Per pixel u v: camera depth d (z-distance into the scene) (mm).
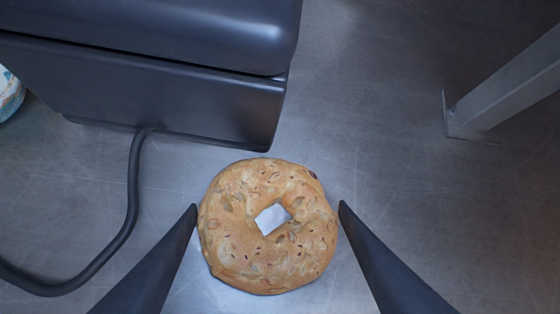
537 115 276
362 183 229
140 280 119
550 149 263
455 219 227
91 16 114
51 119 217
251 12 114
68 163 207
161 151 218
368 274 140
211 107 166
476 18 316
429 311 102
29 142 209
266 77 147
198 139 210
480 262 217
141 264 129
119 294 111
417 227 221
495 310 205
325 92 256
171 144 221
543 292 214
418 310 103
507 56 300
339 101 254
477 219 229
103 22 116
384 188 229
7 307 172
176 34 117
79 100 177
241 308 187
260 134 190
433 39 296
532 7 335
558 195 246
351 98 257
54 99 180
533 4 337
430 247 216
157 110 177
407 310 105
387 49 284
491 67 292
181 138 211
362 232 155
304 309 191
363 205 222
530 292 213
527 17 327
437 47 293
